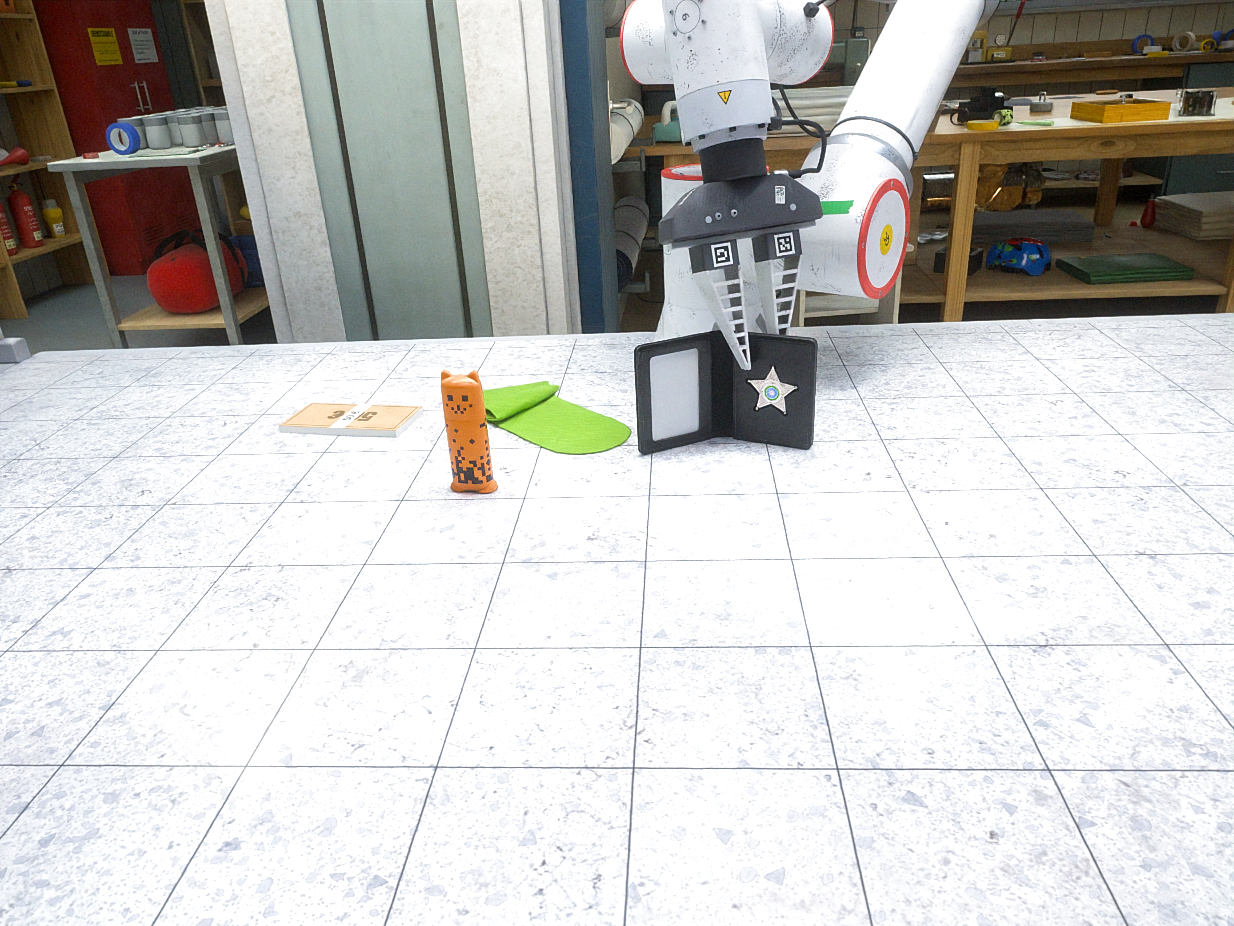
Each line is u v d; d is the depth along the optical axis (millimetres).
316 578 678
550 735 511
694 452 846
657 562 673
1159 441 815
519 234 1364
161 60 5882
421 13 1254
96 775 501
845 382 990
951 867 418
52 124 5164
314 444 911
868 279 902
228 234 6836
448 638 600
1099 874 411
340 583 670
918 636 576
